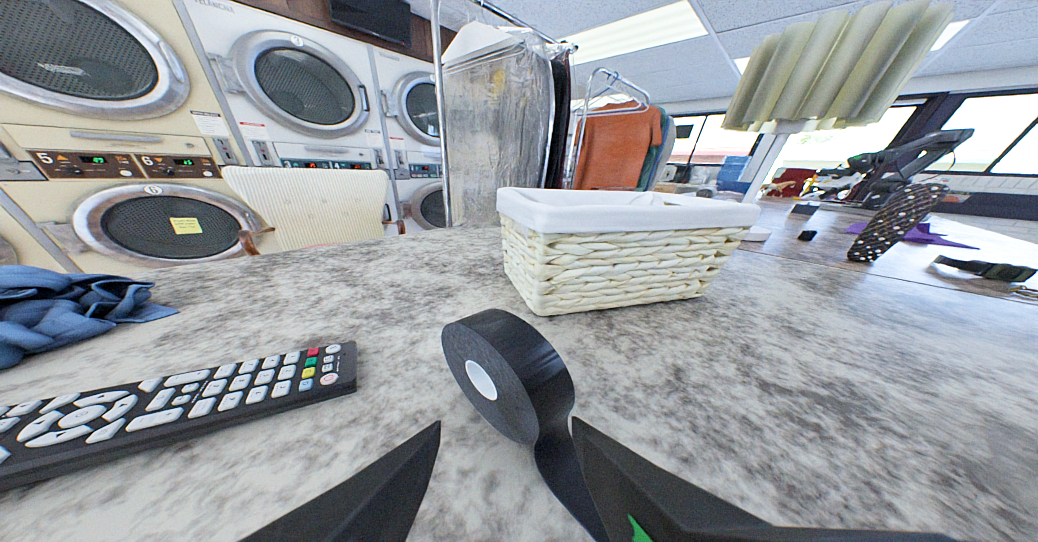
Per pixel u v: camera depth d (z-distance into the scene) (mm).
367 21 1586
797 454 143
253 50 1366
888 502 124
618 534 64
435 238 506
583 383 183
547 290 238
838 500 123
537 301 245
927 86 2417
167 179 1385
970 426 165
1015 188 2311
